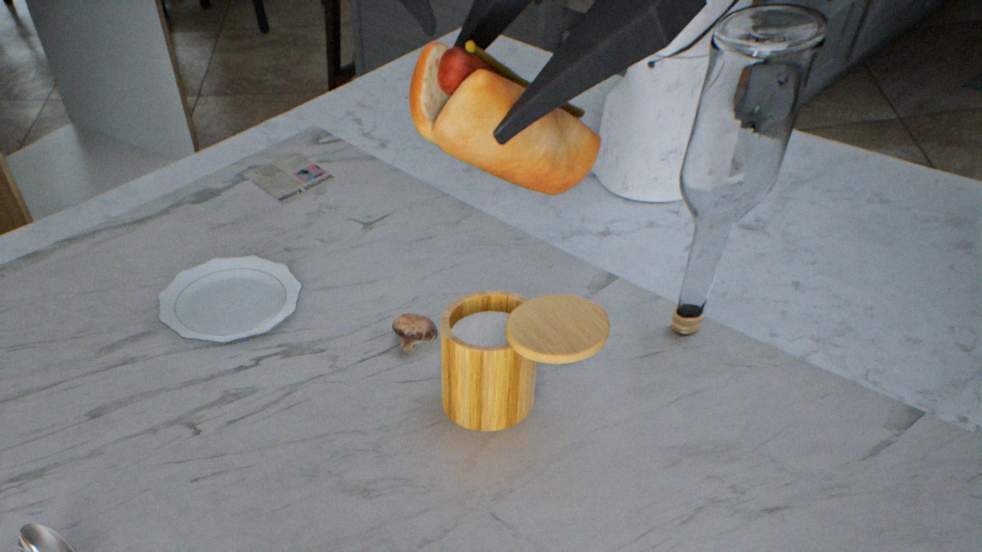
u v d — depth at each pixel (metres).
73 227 1.066
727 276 0.899
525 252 0.960
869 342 0.814
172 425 0.819
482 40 0.497
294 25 3.798
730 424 0.759
